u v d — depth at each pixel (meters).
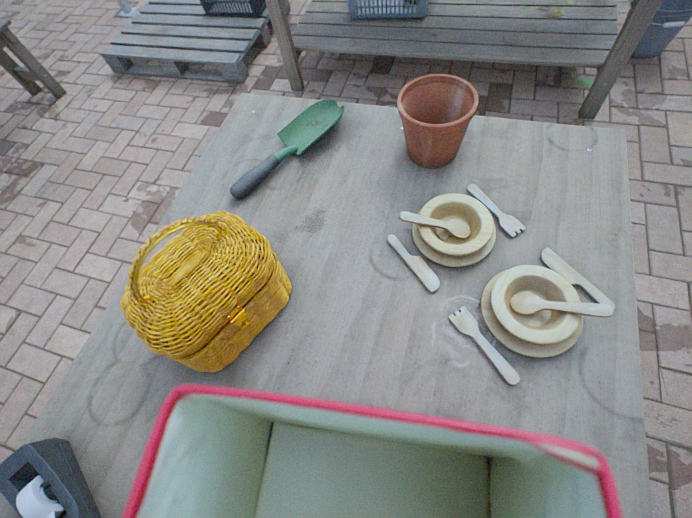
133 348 0.589
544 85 1.873
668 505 1.011
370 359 0.530
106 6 3.001
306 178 0.717
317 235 0.648
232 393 0.252
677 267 1.326
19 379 1.465
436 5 1.937
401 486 0.422
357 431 0.373
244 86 2.213
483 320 0.535
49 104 2.409
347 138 0.756
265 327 0.577
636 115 1.695
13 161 2.163
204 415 0.298
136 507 0.229
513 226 0.596
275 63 2.286
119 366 0.577
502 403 0.478
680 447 1.073
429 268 0.581
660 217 1.430
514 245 0.587
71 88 2.466
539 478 0.289
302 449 0.436
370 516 0.408
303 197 0.695
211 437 0.311
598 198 0.608
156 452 0.246
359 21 1.961
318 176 0.716
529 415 0.467
